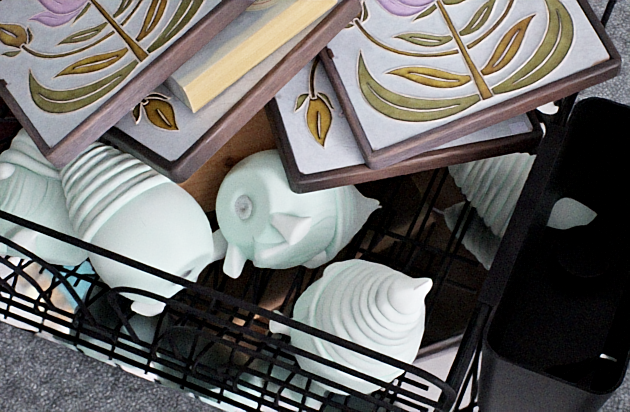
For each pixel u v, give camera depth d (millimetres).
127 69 700
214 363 835
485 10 739
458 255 837
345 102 724
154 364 838
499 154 740
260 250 719
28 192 752
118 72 702
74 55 729
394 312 655
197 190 781
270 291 859
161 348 796
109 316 858
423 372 608
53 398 841
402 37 740
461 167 841
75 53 729
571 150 759
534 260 797
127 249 698
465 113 706
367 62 736
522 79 711
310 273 864
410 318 659
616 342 707
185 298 836
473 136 734
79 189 720
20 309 848
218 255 749
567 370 706
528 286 788
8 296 871
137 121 715
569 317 776
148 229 698
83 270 877
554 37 721
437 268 837
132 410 835
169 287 724
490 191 826
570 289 785
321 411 764
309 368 709
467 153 728
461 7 744
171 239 701
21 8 778
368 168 714
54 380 848
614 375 657
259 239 721
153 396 840
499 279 663
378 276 669
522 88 707
